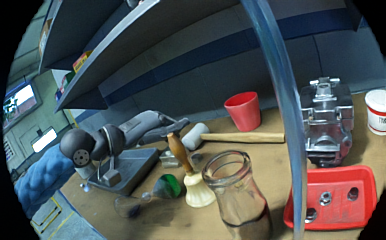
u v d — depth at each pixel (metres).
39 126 3.623
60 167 0.215
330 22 0.352
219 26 0.534
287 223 0.194
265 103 0.609
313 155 0.249
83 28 0.618
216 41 0.569
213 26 0.543
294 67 0.494
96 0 0.456
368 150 0.226
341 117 0.205
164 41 0.653
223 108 0.700
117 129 0.303
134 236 0.311
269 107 0.613
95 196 0.530
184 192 0.400
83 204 0.503
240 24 0.502
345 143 0.203
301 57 0.465
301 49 0.451
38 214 2.268
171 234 0.293
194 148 0.551
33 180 0.178
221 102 0.690
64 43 0.617
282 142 0.401
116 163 0.724
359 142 0.259
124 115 1.028
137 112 0.953
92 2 0.451
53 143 3.989
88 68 0.415
